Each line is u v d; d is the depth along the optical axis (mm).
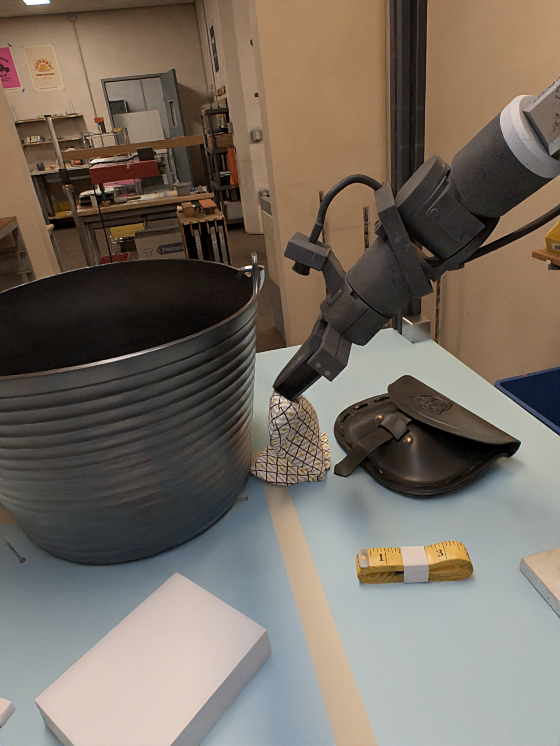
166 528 478
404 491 529
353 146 2453
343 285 444
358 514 521
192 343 395
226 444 487
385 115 2428
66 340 641
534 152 319
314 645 397
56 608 455
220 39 5467
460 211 378
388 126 2426
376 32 2268
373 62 2317
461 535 481
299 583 451
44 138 8181
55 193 8588
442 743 328
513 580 431
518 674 361
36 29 7611
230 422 481
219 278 604
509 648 379
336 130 2404
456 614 408
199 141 4137
